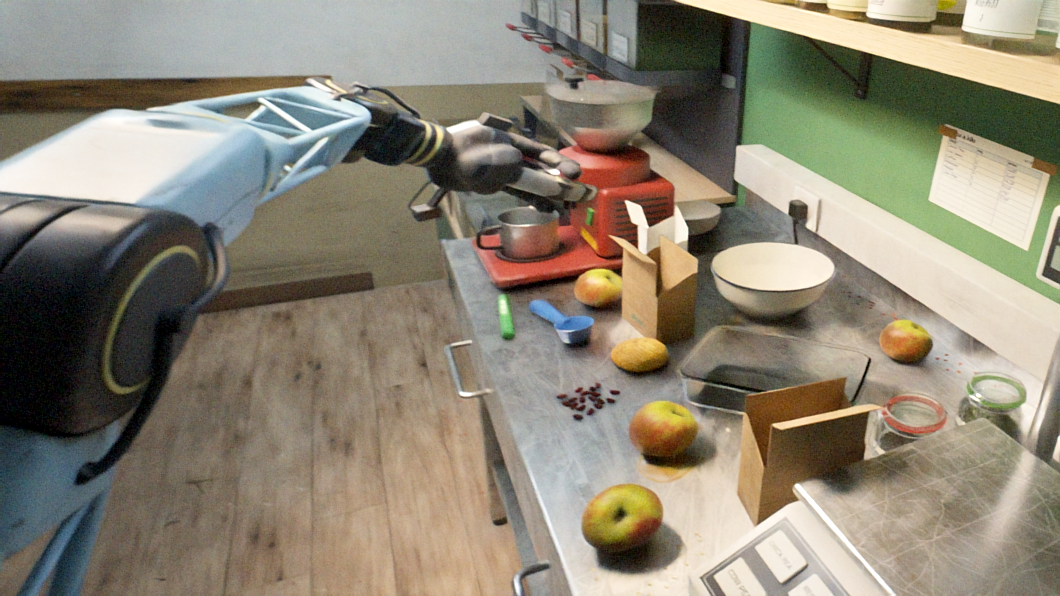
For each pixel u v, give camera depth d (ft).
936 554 2.101
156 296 1.019
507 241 4.164
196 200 1.213
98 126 1.296
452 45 8.098
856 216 4.100
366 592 4.871
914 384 3.456
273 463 5.932
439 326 8.089
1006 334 3.231
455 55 8.154
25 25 6.400
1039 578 2.045
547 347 3.530
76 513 1.080
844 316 4.041
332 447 6.155
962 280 3.427
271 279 8.198
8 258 0.898
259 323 7.882
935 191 3.826
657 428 2.761
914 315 3.999
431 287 8.920
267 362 7.225
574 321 3.664
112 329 0.942
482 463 6.105
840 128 4.501
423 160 2.567
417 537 5.333
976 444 2.587
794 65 4.861
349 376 7.106
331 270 8.466
